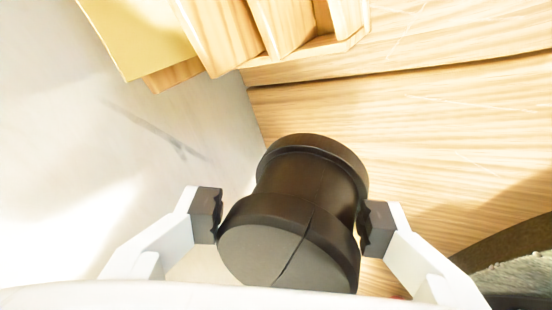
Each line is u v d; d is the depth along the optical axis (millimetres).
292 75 248
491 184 214
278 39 167
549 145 186
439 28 179
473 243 248
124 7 157
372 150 248
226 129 308
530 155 193
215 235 117
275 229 100
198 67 202
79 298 73
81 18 198
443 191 235
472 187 222
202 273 290
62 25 191
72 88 194
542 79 171
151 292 74
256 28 202
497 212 224
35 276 187
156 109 241
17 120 176
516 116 185
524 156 195
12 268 181
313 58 230
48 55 185
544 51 170
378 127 233
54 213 190
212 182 295
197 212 108
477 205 228
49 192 187
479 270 225
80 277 204
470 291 89
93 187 205
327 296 77
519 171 201
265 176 132
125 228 225
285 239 101
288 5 174
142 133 232
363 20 187
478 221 235
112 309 71
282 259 109
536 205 209
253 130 346
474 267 231
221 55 176
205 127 284
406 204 260
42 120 183
